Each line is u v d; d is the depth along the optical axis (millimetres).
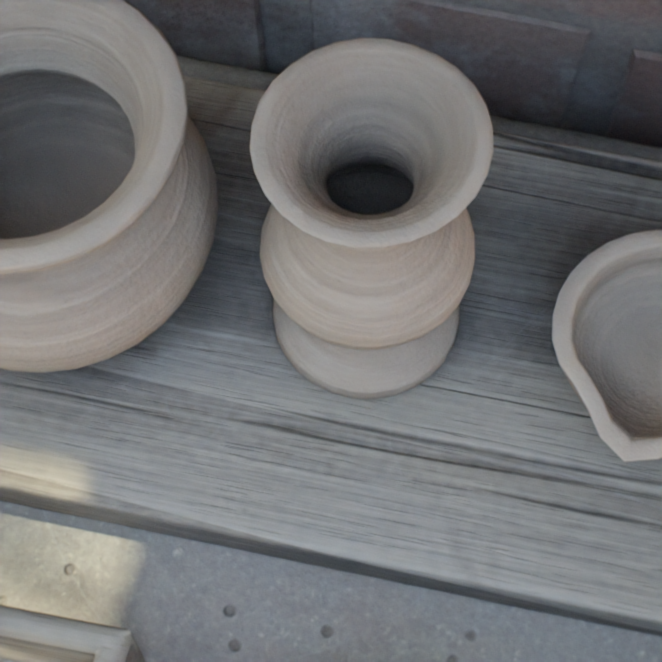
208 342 533
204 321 536
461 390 525
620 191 555
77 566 522
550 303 537
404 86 443
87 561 523
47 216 546
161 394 525
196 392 525
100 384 527
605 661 507
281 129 435
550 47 587
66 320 482
